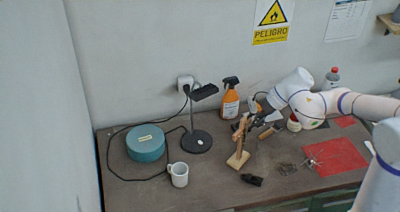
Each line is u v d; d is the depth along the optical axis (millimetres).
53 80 985
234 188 2034
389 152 1269
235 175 2089
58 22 1392
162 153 2172
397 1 2275
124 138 2251
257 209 2057
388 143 1264
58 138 902
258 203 1995
